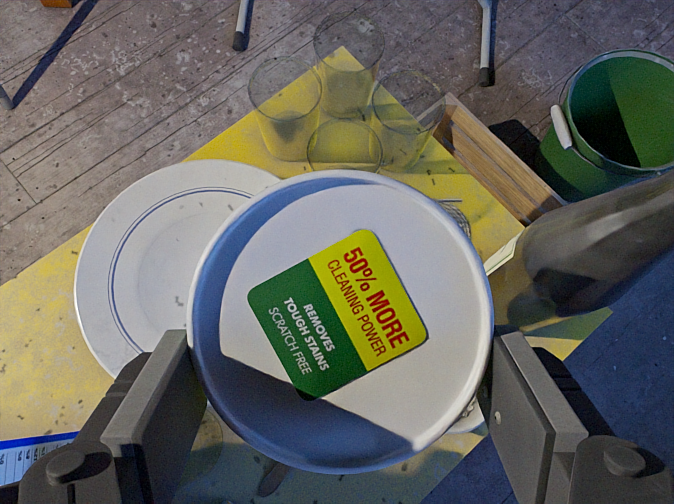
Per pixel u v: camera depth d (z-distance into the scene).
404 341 0.110
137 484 0.086
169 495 0.097
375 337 0.110
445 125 1.215
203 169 0.507
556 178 1.246
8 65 1.379
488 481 1.128
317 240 0.109
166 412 0.095
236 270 0.110
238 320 0.110
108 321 0.468
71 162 1.309
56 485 0.074
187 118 1.354
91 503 0.071
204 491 0.465
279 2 1.460
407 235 0.109
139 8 1.441
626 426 1.168
